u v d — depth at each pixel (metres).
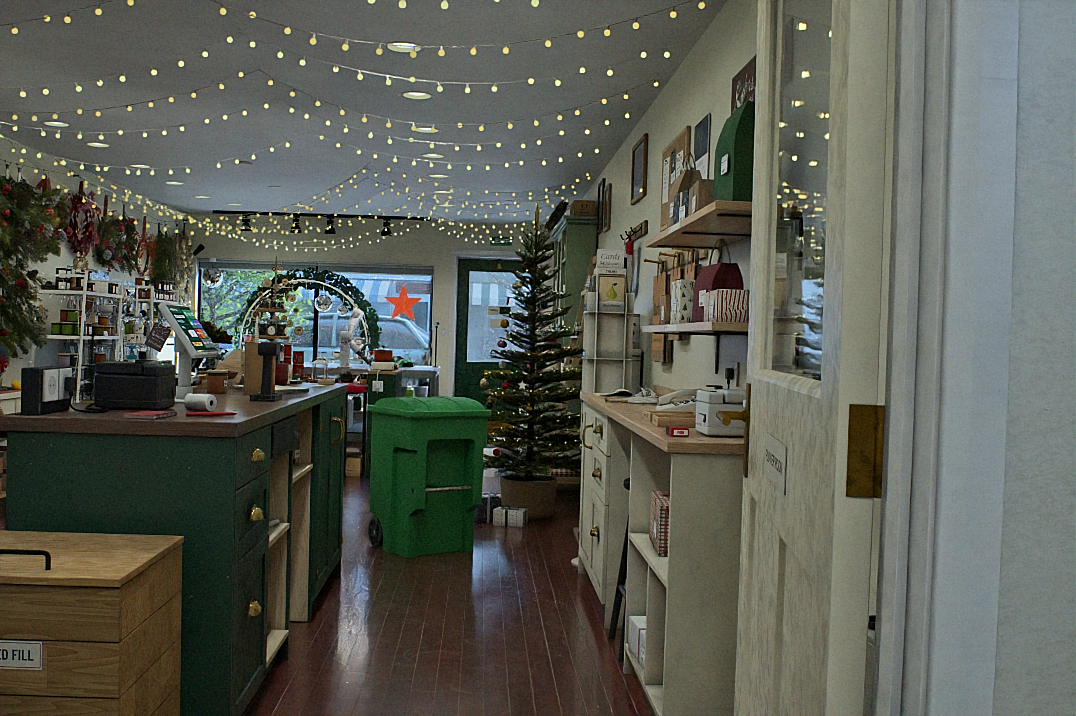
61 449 2.631
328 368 9.487
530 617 4.259
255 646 3.002
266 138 6.811
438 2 3.919
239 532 2.765
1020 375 0.979
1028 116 0.975
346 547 5.535
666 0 3.814
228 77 5.175
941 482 0.967
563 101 5.511
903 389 1.017
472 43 4.463
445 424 5.345
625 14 3.997
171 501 2.647
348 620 4.124
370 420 8.239
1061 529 0.984
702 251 4.025
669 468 3.560
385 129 6.409
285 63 4.878
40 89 5.516
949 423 0.964
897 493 1.023
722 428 2.861
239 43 4.550
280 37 4.443
